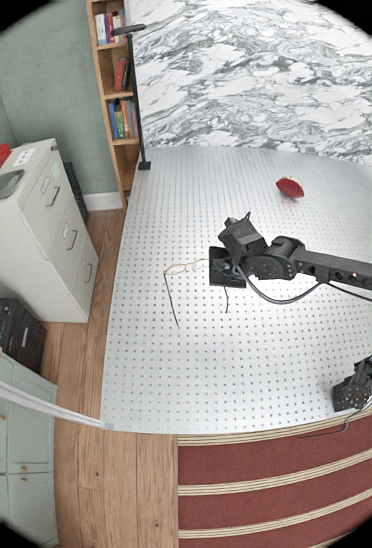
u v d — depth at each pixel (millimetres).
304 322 827
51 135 1665
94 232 2168
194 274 936
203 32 826
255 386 728
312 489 1094
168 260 969
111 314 863
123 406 707
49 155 1106
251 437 1328
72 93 1409
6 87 1234
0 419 826
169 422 682
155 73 1015
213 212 1097
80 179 2042
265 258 506
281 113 1165
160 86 1076
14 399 289
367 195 1178
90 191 2155
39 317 1700
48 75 1252
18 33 896
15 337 1297
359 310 836
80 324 1739
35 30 923
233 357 779
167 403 712
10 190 889
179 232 1037
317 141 1276
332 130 1197
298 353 773
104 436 1351
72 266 1468
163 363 776
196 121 1245
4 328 1244
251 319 842
